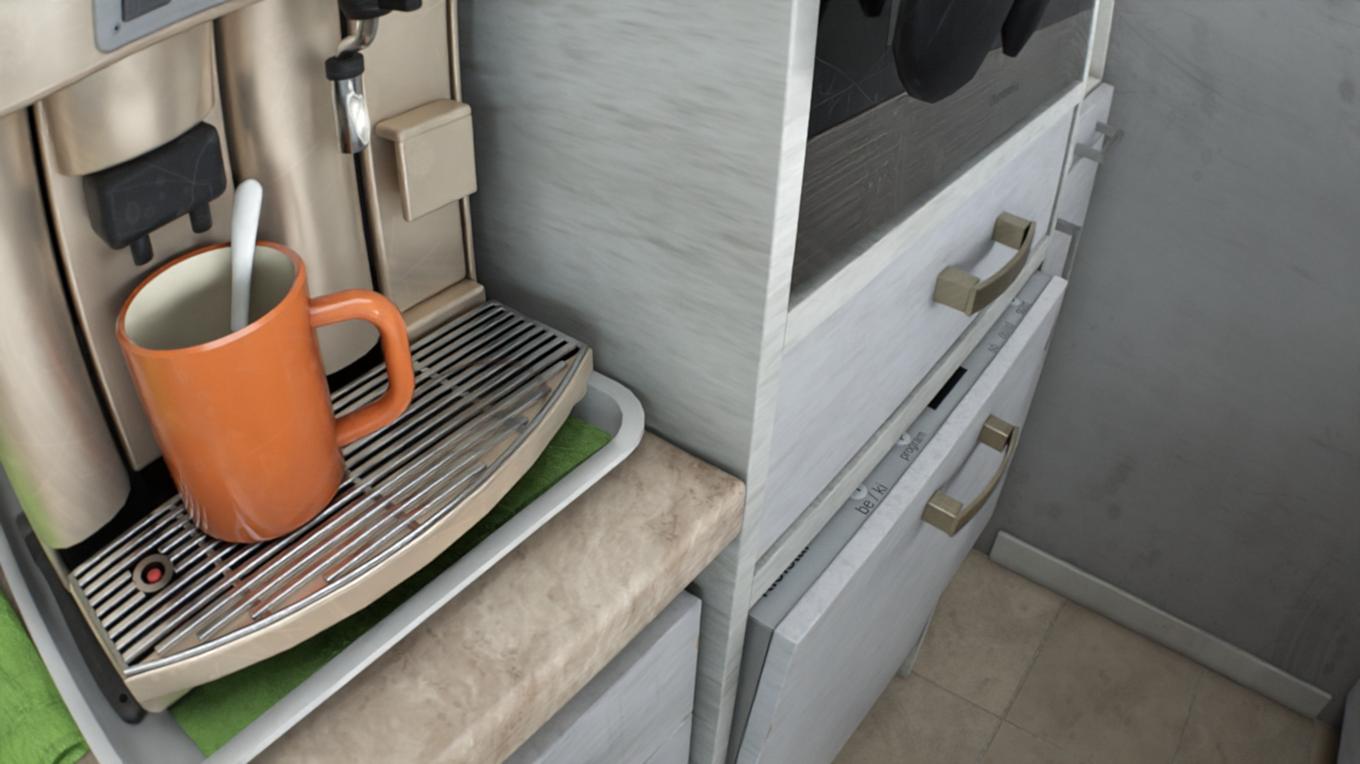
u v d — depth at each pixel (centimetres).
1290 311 104.0
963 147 53.7
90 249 27.7
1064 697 137.0
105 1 17.4
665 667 51.0
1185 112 102.0
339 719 32.2
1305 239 97.3
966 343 74.3
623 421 44.5
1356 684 115.3
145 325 29.7
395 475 35.7
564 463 43.4
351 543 32.6
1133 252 118.1
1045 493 148.8
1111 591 147.2
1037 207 81.2
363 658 32.4
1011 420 99.6
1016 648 145.9
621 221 41.5
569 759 45.2
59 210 25.6
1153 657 142.7
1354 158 85.3
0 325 23.6
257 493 30.4
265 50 29.8
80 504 29.6
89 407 29.4
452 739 32.1
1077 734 130.8
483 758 33.4
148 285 29.6
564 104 40.0
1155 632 144.4
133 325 28.6
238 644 28.7
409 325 43.5
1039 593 156.0
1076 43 71.9
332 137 34.5
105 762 26.2
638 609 39.7
